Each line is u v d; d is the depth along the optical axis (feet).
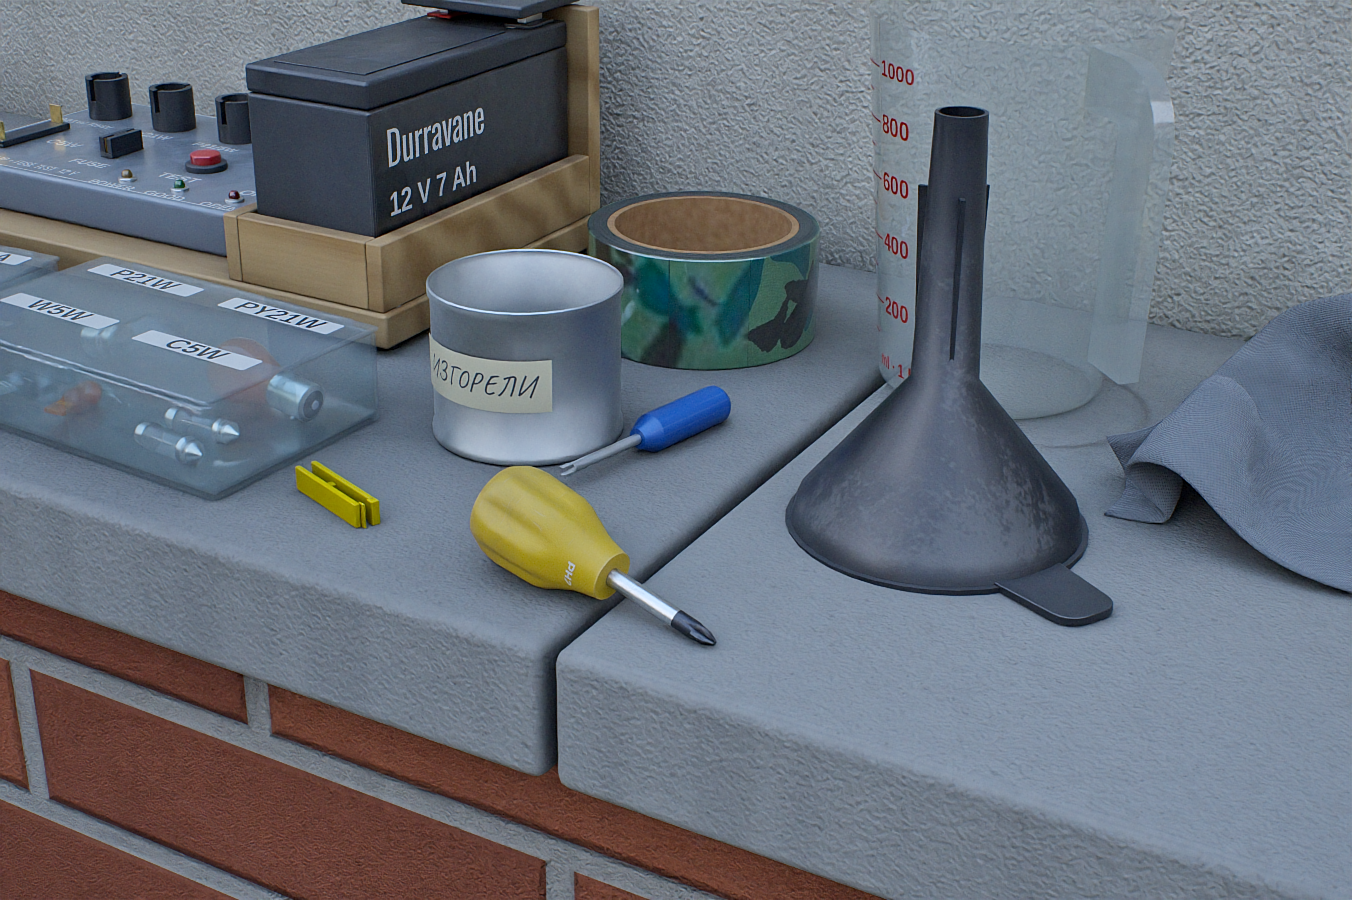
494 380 2.119
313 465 2.098
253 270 2.552
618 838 1.960
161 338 2.186
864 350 2.532
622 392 2.381
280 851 2.262
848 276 2.822
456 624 1.833
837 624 1.832
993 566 1.894
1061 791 1.572
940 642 1.802
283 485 2.110
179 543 1.996
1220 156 2.527
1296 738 1.653
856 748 1.638
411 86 2.460
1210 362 2.508
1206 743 1.643
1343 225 2.478
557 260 2.293
